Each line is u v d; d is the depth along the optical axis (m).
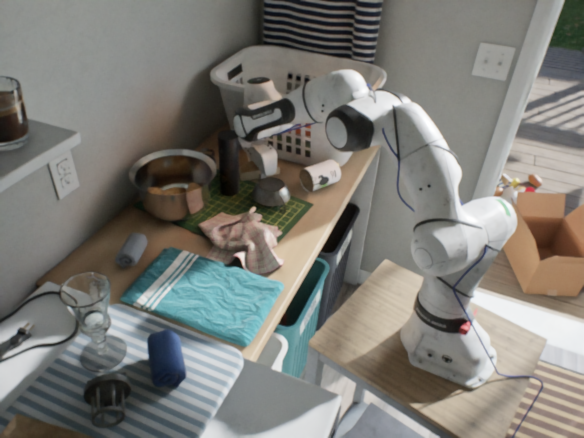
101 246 1.336
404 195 2.156
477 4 1.642
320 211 1.500
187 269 1.251
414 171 0.999
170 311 1.143
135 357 0.879
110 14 1.214
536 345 1.224
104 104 1.279
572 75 4.943
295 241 1.385
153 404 0.810
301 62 1.844
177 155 1.498
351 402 2.004
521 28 1.631
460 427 1.045
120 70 1.300
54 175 1.179
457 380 1.125
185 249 1.340
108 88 1.277
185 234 1.390
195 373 0.859
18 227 1.130
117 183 1.415
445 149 0.999
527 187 3.309
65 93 1.150
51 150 0.762
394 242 2.318
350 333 1.229
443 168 0.983
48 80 1.096
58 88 1.127
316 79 1.192
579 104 4.400
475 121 1.857
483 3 1.634
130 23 1.287
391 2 1.742
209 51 1.680
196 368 0.867
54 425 0.774
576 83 4.783
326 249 2.410
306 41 1.855
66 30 1.104
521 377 1.149
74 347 0.890
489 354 1.187
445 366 1.150
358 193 2.200
